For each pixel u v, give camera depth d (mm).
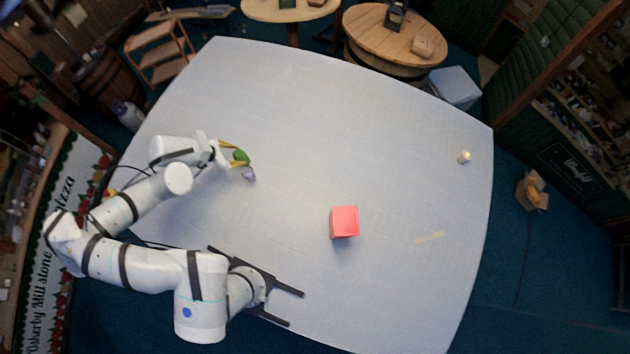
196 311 358
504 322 1336
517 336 1243
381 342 694
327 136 972
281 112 1019
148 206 578
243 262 787
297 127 990
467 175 900
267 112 1022
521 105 1334
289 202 884
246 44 1202
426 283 761
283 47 1176
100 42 2298
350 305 751
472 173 903
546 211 1667
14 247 714
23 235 772
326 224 853
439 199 869
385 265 795
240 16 2736
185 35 1977
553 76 866
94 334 1332
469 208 850
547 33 815
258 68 1122
